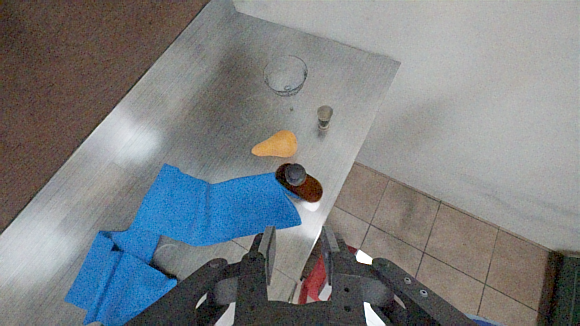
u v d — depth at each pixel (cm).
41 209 48.8
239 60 66.5
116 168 57.5
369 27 57.5
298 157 53.3
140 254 47.9
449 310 7.6
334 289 8.1
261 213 49.0
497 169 81.5
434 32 50.6
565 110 51.3
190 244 47.8
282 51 66.0
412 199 132.0
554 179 71.8
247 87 62.5
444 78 59.6
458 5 43.9
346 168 51.1
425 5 46.8
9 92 37.2
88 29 42.8
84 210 54.2
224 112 60.3
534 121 57.5
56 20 38.5
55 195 50.1
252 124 58.0
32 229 49.0
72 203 54.2
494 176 86.0
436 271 117.7
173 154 57.2
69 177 51.1
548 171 70.1
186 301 8.2
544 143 61.8
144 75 56.3
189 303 8.4
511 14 41.1
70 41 41.2
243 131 57.5
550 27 40.0
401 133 91.8
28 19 35.6
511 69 49.3
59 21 38.8
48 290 48.3
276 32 69.1
